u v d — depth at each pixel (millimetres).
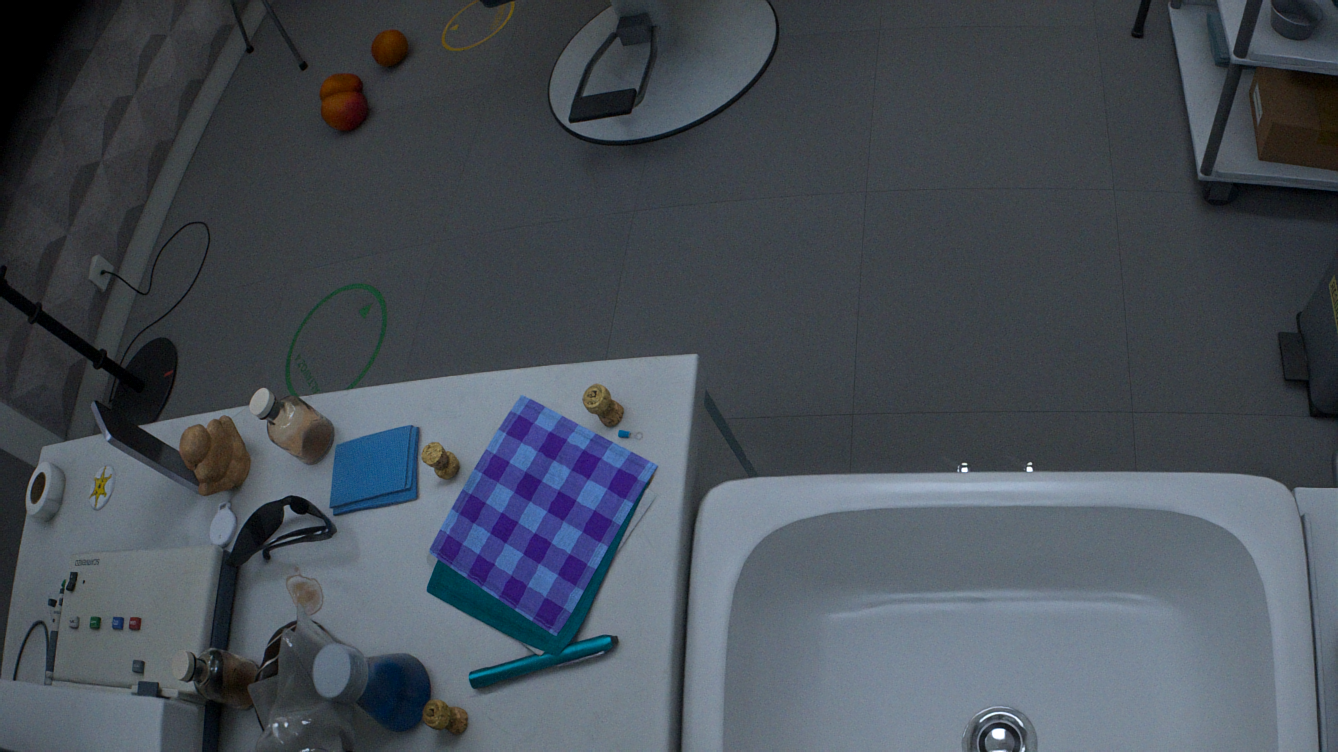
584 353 1768
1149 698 870
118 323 1825
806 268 1804
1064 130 1887
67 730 237
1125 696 872
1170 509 775
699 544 767
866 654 882
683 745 728
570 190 1874
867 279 1796
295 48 1993
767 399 1735
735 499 777
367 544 750
